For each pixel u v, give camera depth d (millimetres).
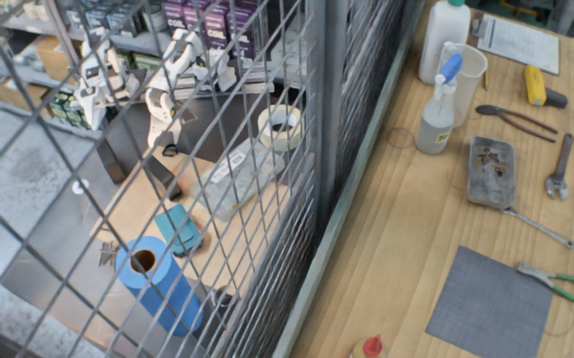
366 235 1008
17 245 2037
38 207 2163
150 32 1607
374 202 1057
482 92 1257
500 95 1250
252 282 694
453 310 896
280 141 1132
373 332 881
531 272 920
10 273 982
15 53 2193
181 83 1298
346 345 868
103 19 1556
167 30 1607
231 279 590
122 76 1201
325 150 863
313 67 670
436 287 929
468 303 902
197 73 1186
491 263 951
